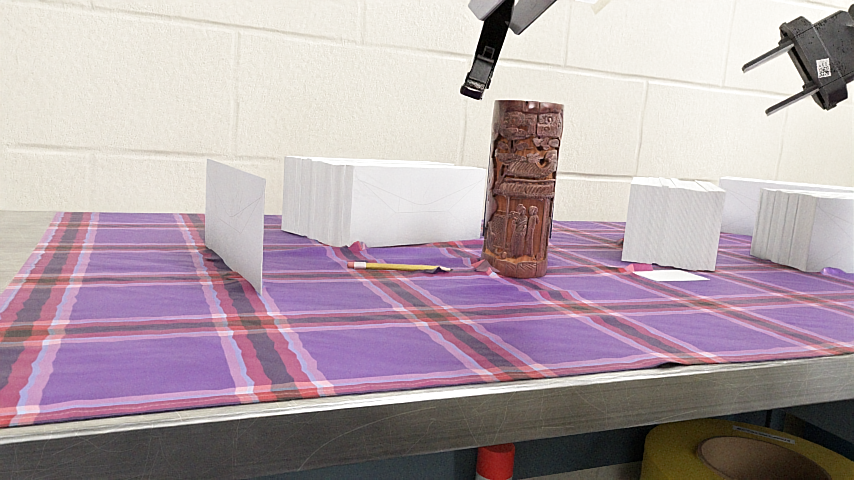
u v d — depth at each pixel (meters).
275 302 0.584
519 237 0.750
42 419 0.339
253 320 0.528
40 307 0.521
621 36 1.330
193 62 1.035
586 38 1.299
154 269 0.671
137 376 0.402
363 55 1.136
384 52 1.149
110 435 0.340
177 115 1.039
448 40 1.190
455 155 1.235
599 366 0.481
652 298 0.708
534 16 0.660
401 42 1.157
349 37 1.121
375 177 0.850
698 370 0.495
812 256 0.939
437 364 0.460
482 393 0.423
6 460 0.323
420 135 1.201
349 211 0.835
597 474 1.509
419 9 1.160
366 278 0.701
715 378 0.502
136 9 0.993
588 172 1.356
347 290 0.644
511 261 0.757
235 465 0.368
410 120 1.189
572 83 1.305
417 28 1.164
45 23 0.952
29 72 0.955
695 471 1.167
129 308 0.535
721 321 0.635
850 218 0.941
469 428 0.424
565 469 1.347
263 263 0.735
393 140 1.183
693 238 0.882
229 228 0.695
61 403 0.359
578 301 0.670
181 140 1.048
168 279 0.636
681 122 1.426
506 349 0.503
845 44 0.830
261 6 1.059
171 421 0.352
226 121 1.069
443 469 1.233
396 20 1.147
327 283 0.666
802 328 0.632
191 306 0.553
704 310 0.673
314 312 0.562
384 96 1.162
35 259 0.676
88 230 0.851
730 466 1.314
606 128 1.354
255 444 0.370
